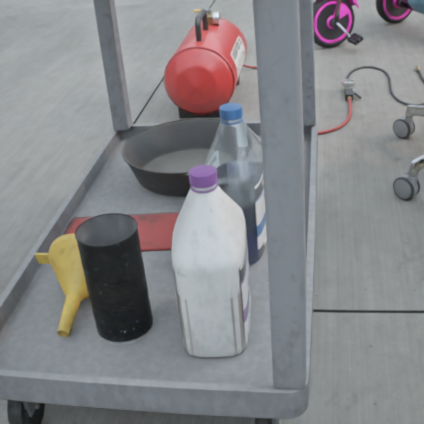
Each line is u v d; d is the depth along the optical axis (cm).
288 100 70.5
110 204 153.8
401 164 191.6
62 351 109.9
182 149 175.0
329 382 118.9
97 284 104.5
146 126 183.8
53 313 119.3
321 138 212.4
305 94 167.9
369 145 204.8
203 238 97.1
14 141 235.4
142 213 148.7
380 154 198.6
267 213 78.1
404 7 317.8
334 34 295.9
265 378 100.2
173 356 106.6
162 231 140.6
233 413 95.7
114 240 111.4
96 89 277.0
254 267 126.4
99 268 102.5
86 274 105.2
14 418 107.6
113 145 179.6
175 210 148.5
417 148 200.1
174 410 97.4
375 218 166.9
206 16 237.9
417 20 333.4
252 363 103.4
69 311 113.9
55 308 120.6
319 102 240.4
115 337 109.4
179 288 99.4
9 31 396.4
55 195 194.7
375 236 159.7
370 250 154.7
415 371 118.7
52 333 114.3
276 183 75.8
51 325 116.3
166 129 173.4
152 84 275.3
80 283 116.7
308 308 107.8
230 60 226.6
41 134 238.5
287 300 84.0
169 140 173.9
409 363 120.7
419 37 305.5
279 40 67.3
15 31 394.2
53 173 208.2
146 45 331.0
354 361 123.0
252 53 301.6
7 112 263.8
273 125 72.3
